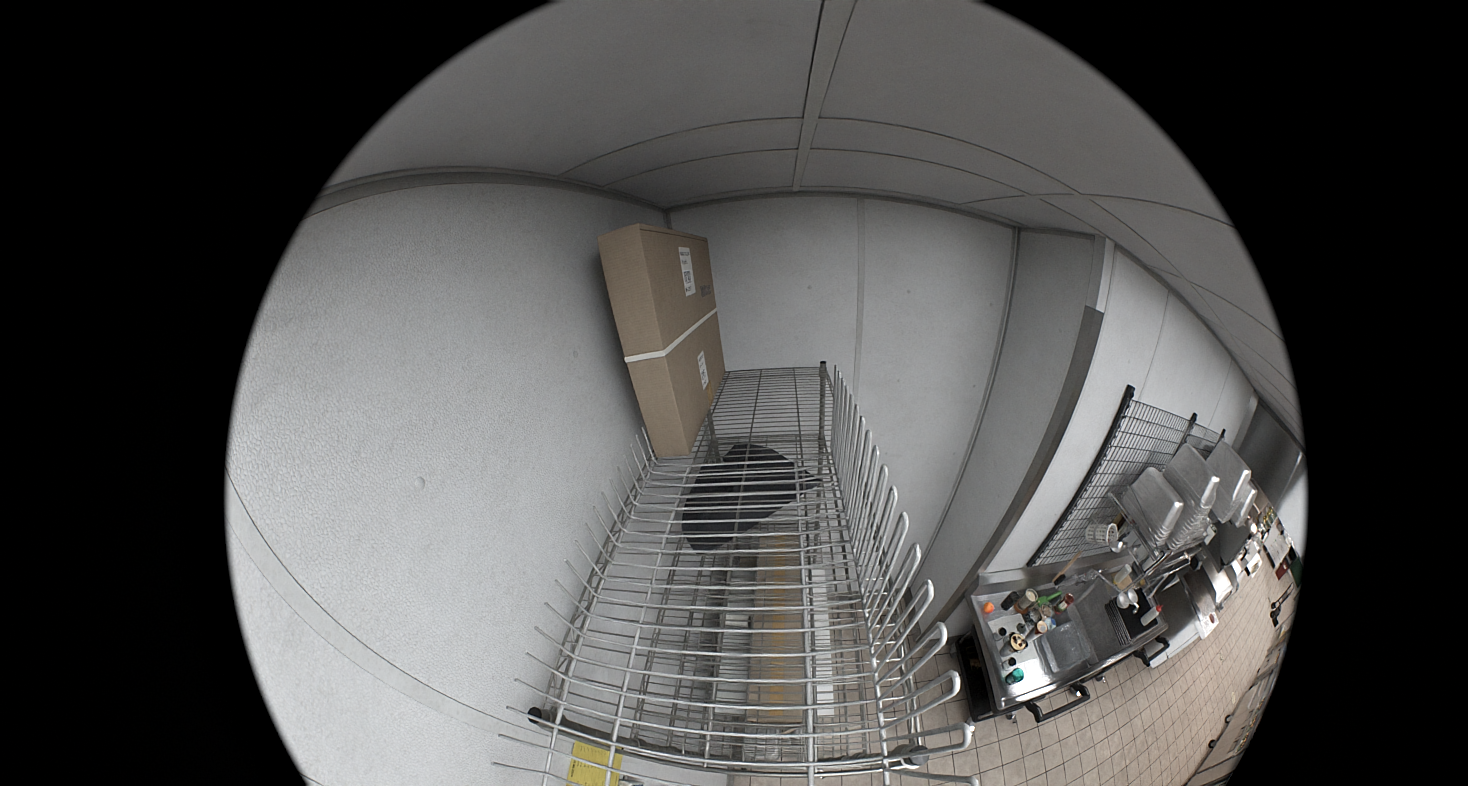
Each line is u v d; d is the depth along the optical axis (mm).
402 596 178
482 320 279
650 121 218
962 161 319
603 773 458
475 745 212
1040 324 789
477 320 270
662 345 548
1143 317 431
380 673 119
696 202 801
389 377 156
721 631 395
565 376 495
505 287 303
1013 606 1421
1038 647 1200
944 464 1564
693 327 732
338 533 103
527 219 291
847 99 189
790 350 1217
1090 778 865
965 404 1308
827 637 1239
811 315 1109
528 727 322
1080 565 1344
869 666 2115
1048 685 1009
